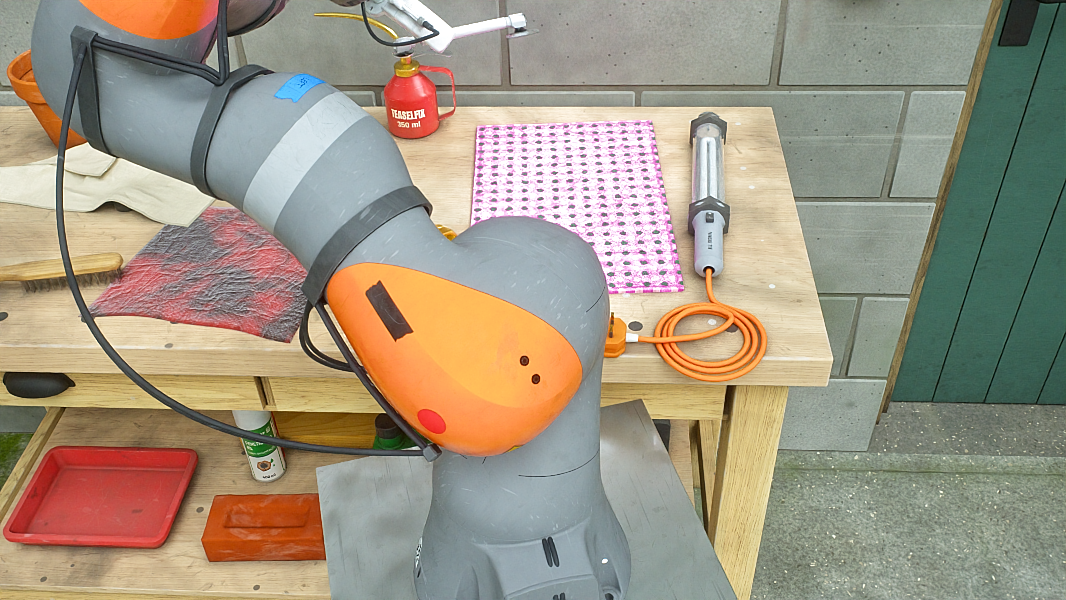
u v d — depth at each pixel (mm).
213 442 2000
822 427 2203
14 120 1735
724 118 1663
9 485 1953
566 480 950
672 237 1410
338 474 1228
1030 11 1722
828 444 2237
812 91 1684
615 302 1312
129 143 860
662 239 1407
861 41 1618
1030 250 2050
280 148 811
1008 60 1786
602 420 1283
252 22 1018
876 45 1621
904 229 1849
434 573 1043
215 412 2064
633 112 1688
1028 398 2319
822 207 1828
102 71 827
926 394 2330
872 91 1677
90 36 803
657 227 1429
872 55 1633
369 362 819
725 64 1658
